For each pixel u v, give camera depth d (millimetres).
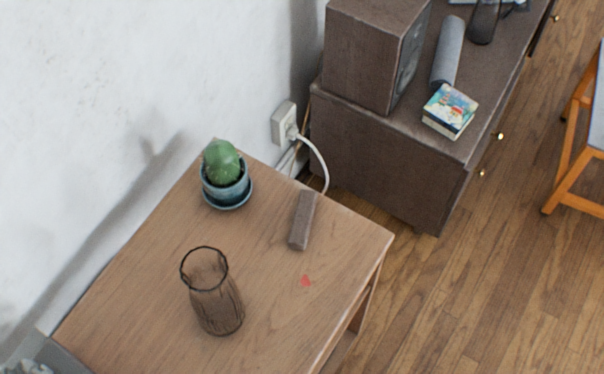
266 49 1340
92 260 1093
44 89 769
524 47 1557
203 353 921
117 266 1000
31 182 833
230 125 1366
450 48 1470
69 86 814
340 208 1055
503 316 1692
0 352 938
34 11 683
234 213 1052
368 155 1576
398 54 1231
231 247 1018
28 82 734
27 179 822
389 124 1421
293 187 1079
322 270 994
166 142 1142
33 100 759
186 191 1076
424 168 1473
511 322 1681
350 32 1259
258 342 930
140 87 976
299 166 1935
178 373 903
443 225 1633
